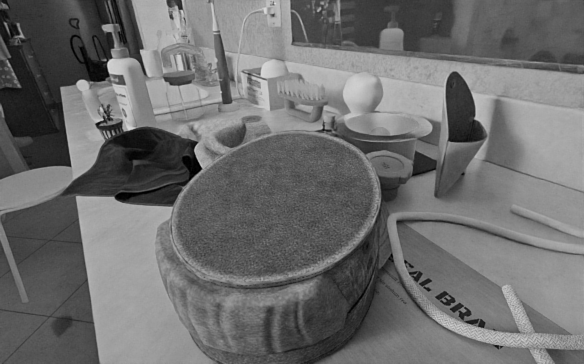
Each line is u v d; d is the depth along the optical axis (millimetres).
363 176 248
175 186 458
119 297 291
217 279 195
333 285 201
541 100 428
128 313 275
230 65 1163
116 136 570
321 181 250
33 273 1570
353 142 477
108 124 614
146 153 582
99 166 540
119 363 236
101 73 3587
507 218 368
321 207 229
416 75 571
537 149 433
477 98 478
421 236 341
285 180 259
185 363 233
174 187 457
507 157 469
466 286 278
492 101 461
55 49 4612
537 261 306
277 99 802
